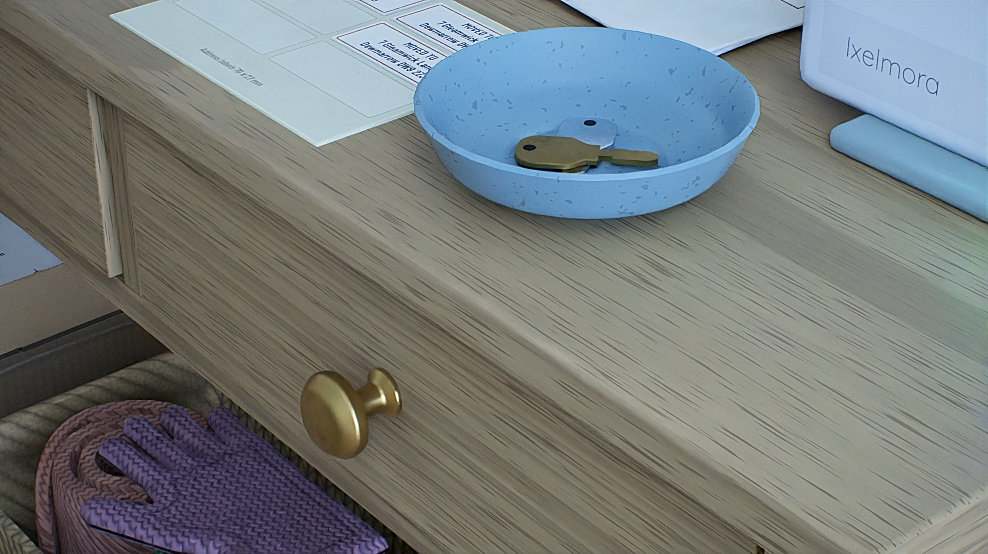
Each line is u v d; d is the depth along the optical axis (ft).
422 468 2.434
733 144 2.210
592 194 2.159
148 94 2.589
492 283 2.158
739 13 2.736
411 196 2.328
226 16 2.769
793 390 1.981
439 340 2.300
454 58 2.408
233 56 2.655
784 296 2.135
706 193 2.334
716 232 2.255
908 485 1.846
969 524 1.835
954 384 1.990
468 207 2.305
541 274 2.175
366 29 2.726
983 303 2.123
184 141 2.549
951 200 2.294
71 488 4.182
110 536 4.176
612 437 2.004
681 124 2.405
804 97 2.557
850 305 2.119
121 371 4.610
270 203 2.419
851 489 1.841
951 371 2.010
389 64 2.628
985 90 2.266
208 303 2.762
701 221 2.277
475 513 2.368
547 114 2.445
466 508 2.381
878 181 2.360
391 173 2.377
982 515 1.845
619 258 2.205
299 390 2.629
